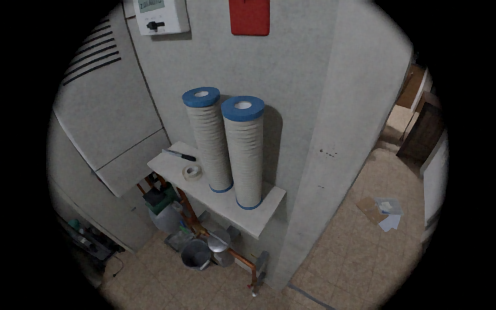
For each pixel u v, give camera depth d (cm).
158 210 80.5
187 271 134.8
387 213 160.9
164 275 132.3
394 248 135.8
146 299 118.1
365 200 174.2
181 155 54.5
